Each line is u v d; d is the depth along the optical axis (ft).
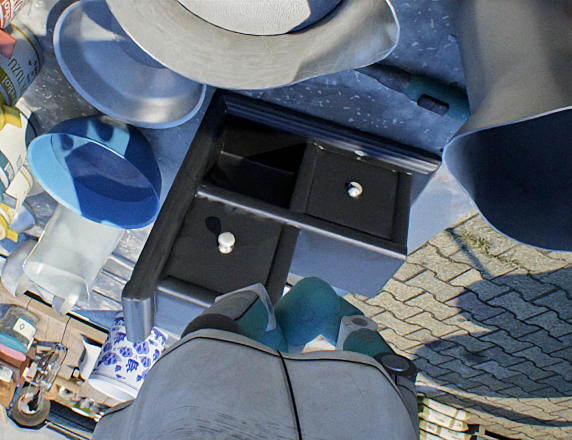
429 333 7.810
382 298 7.452
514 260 5.917
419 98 1.393
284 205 1.729
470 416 9.654
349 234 1.453
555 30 0.854
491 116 0.816
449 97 1.378
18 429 21.206
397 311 7.600
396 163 1.616
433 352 8.240
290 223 1.465
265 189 1.763
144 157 1.853
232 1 1.057
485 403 9.233
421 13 1.299
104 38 1.665
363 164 1.642
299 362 0.406
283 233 1.446
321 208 1.517
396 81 1.394
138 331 1.401
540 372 7.756
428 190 1.751
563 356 7.195
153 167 1.887
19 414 21.162
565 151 1.106
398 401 0.390
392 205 1.549
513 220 0.992
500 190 1.024
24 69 1.753
